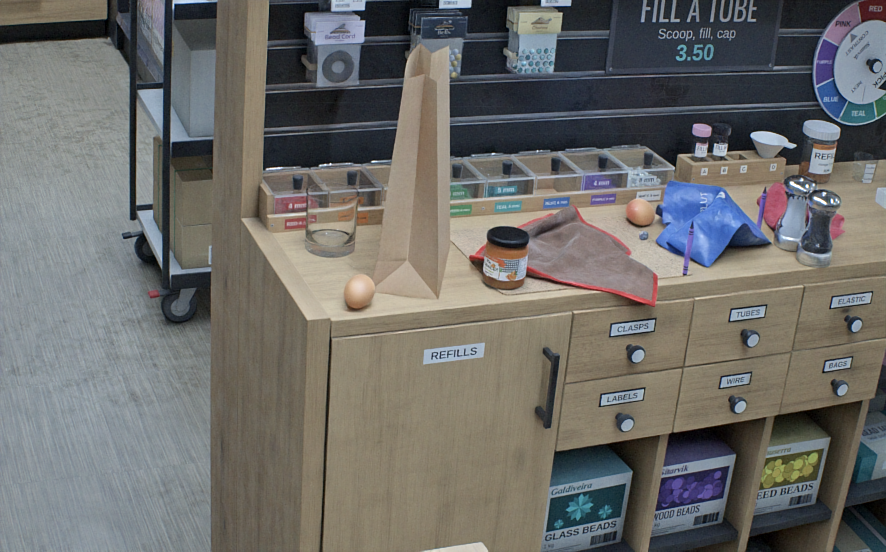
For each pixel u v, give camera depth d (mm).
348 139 2477
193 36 3882
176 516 3195
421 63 2218
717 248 2366
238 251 2418
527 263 2300
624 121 2669
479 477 2302
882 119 2903
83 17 6425
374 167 2478
